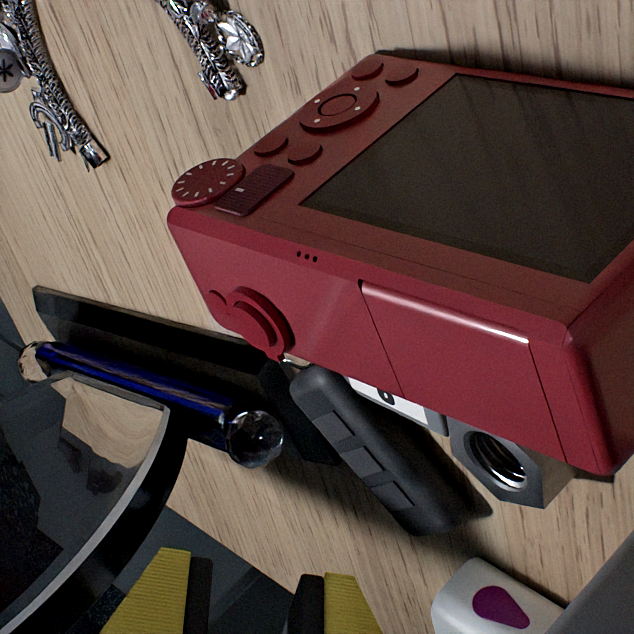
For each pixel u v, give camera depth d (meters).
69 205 0.485
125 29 0.371
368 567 0.504
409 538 0.459
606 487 0.345
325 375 0.395
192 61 0.356
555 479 0.338
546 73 0.262
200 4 0.326
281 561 0.574
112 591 1.279
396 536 0.466
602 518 0.357
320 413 0.408
